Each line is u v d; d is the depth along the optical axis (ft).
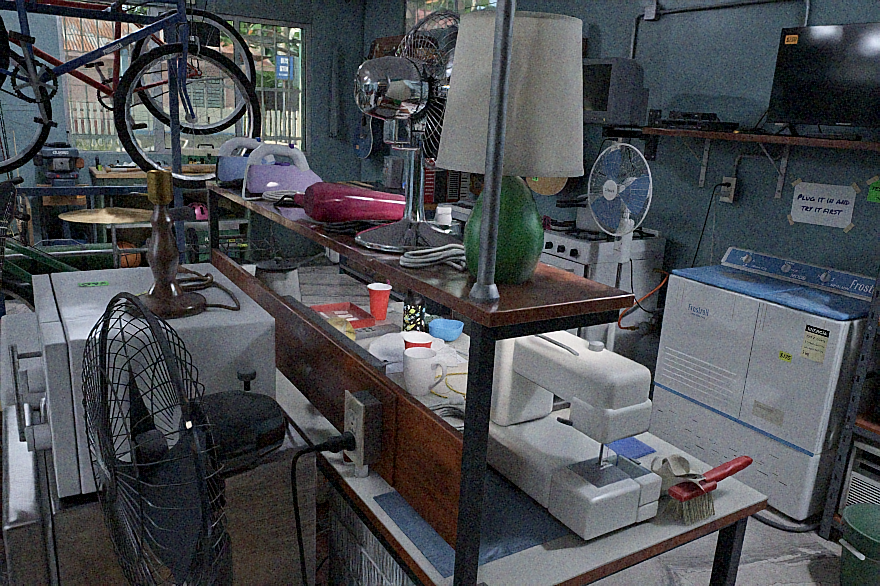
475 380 2.889
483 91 2.891
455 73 3.024
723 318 8.979
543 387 4.035
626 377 3.626
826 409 7.974
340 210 4.520
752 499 4.243
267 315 3.757
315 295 17.327
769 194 10.109
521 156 2.888
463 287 3.127
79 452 3.362
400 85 3.600
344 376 4.119
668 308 9.733
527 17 2.804
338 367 4.186
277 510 3.991
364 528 4.426
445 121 3.102
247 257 18.880
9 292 9.750
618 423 3.638
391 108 3.649
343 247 3.937
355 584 4.662
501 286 3.183
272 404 2.973
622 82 10.435
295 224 4.580
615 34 12.339
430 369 5.424
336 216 4.538
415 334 5.905
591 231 11.554
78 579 3.481
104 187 11.157
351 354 4.036
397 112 3.681
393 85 3.587
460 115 2.977
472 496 3.028
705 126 9.568
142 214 8.539
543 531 3.791
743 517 4.186
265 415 2.900
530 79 2.842
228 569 2.970
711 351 9.185
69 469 3.358
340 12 20.246
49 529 3.384
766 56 9.950
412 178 3.939
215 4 18.433
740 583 7.293
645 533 3.831
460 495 3.081
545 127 2.889
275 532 4.021
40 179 17.336
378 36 20.004
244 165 6.439
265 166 5.742
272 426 2.912
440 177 15.512
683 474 4.046
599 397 3.616
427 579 3.408
